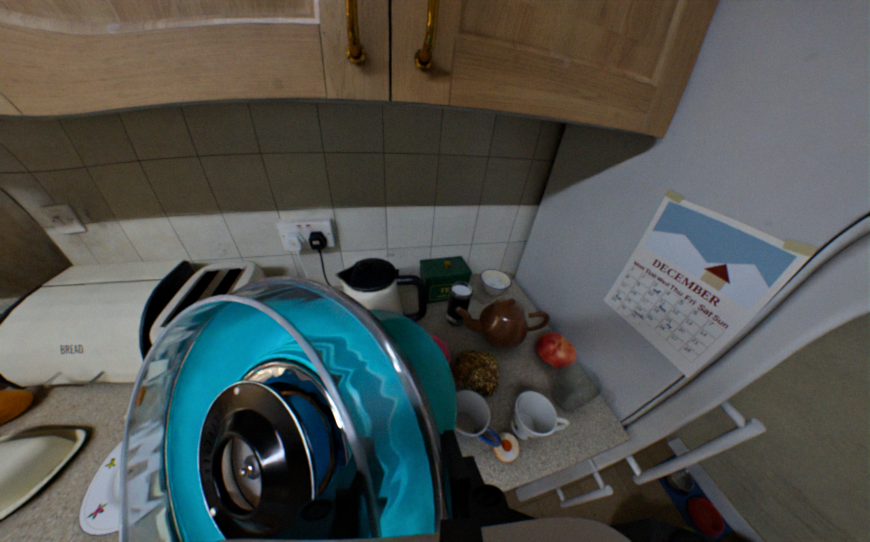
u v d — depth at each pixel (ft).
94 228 1.610
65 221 1.483
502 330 1.819
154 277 1.581
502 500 0.204
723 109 0.891
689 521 2.629
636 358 1.440
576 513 2.883
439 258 2.464
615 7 0.750
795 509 2.065
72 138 1.240
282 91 0.725
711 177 0.991
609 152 1.550
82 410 1.194
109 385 1.367
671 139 1.153
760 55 0.716
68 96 0.547
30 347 1.166
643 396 1.383
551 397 1.646
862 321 1.706
